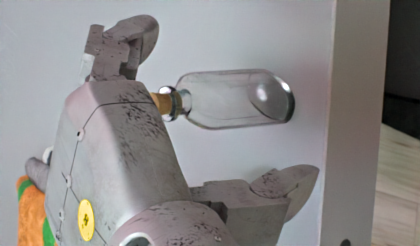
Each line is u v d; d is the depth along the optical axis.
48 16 0.899
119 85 0.493
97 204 0.463
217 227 0.441
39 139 0.925
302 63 0.661
